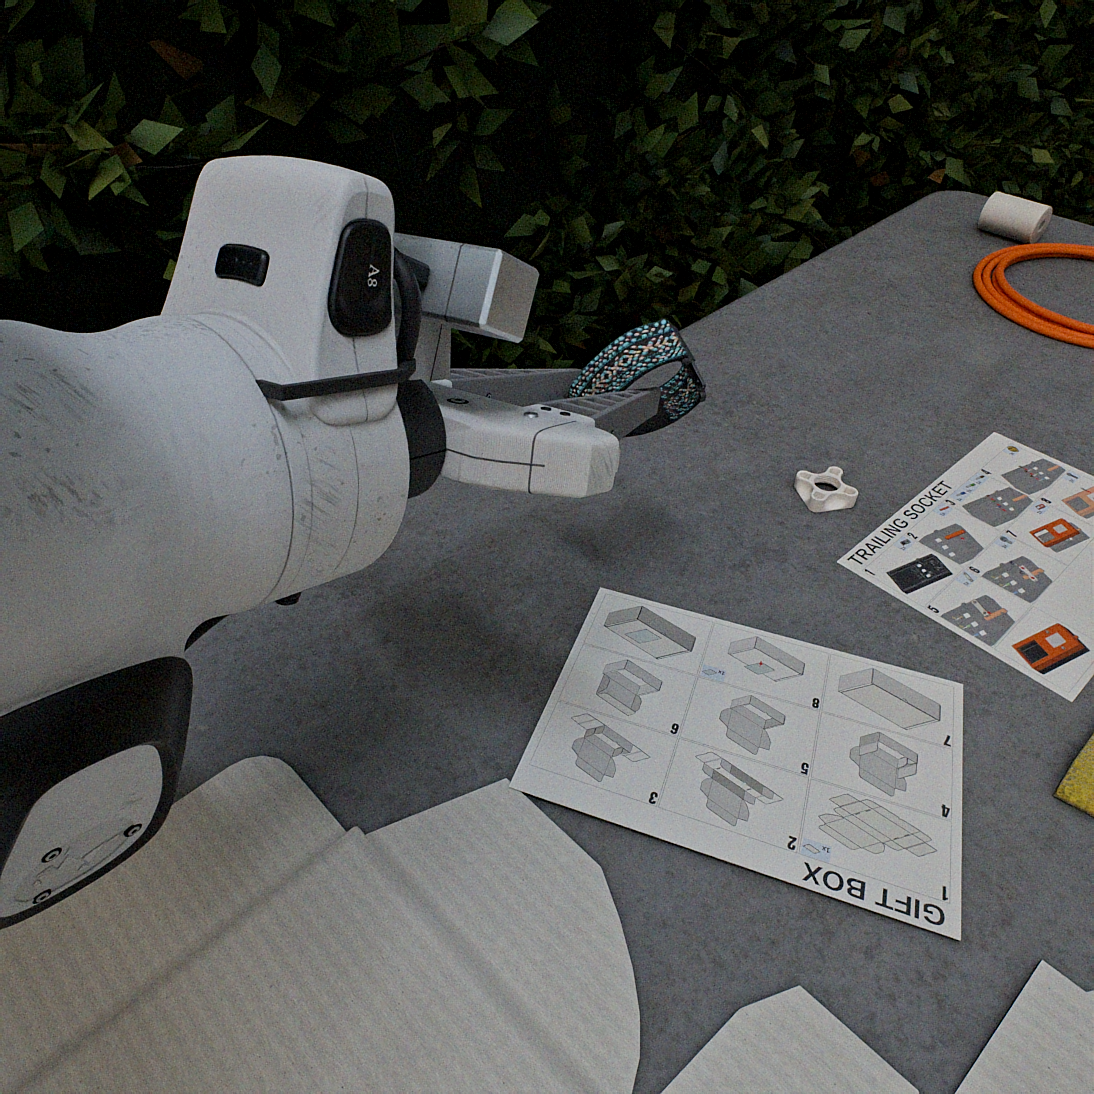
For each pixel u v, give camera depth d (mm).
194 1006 339
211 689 459
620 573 524
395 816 403
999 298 776
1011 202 866
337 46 665
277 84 643
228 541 213
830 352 719
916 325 753
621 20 888
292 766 423
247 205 237
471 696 455
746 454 613
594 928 361
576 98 898
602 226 996
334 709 449
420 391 292
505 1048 328
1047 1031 331
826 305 781
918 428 637
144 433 192
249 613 500
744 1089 317
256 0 609
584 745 428
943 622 492
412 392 289
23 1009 338
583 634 484
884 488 584
